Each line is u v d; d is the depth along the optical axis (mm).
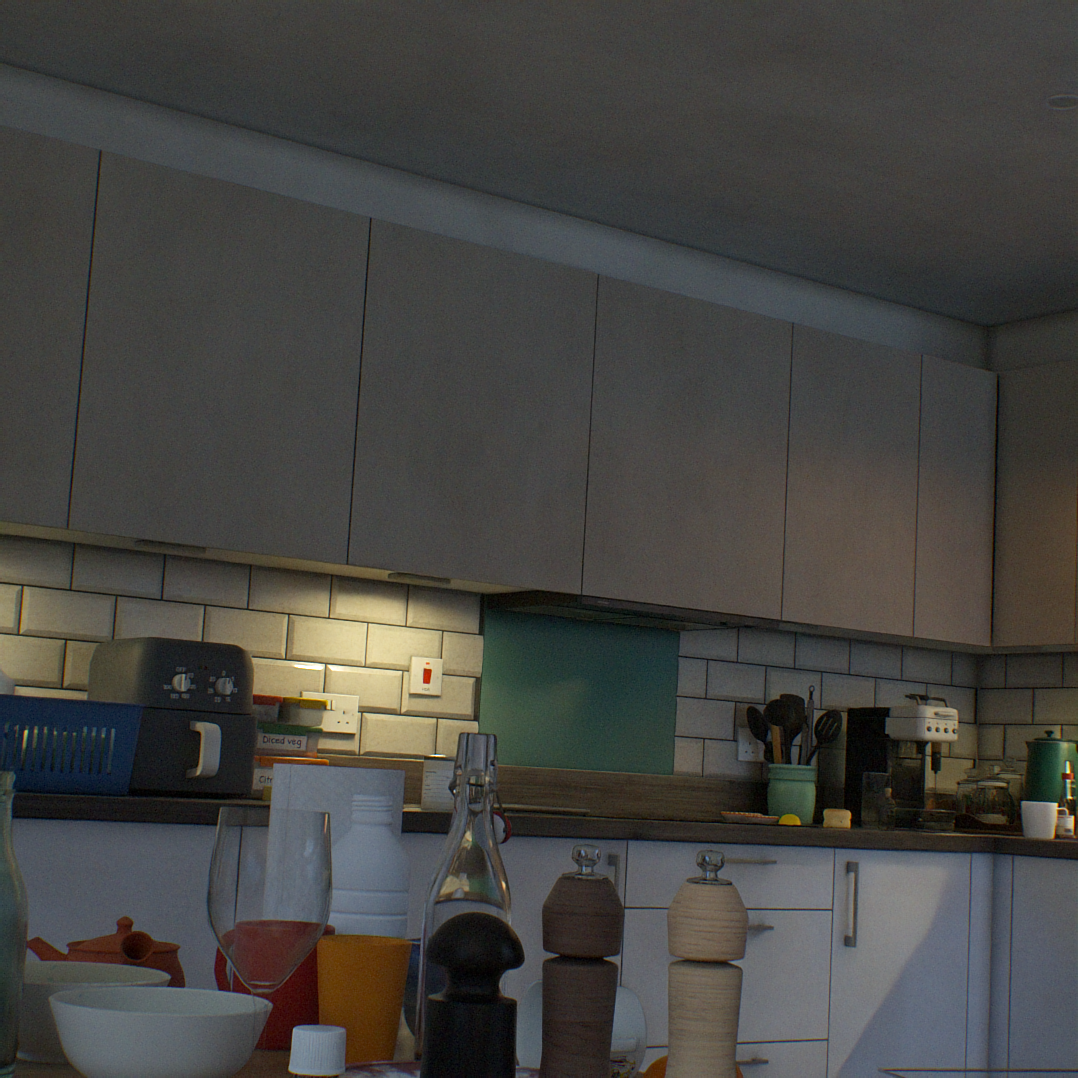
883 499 4810
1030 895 4538
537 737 4606
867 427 4794
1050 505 4897
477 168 4451
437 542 4024
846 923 4344
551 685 4641
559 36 3640
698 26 3555
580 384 4275
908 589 4839
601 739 4718
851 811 4982
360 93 4004
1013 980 4549
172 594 4076
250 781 3779
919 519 4880
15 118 3955
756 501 4559
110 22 3694
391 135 4255
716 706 4940
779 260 5075
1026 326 5546
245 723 3781
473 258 4129
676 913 1128
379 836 1670
